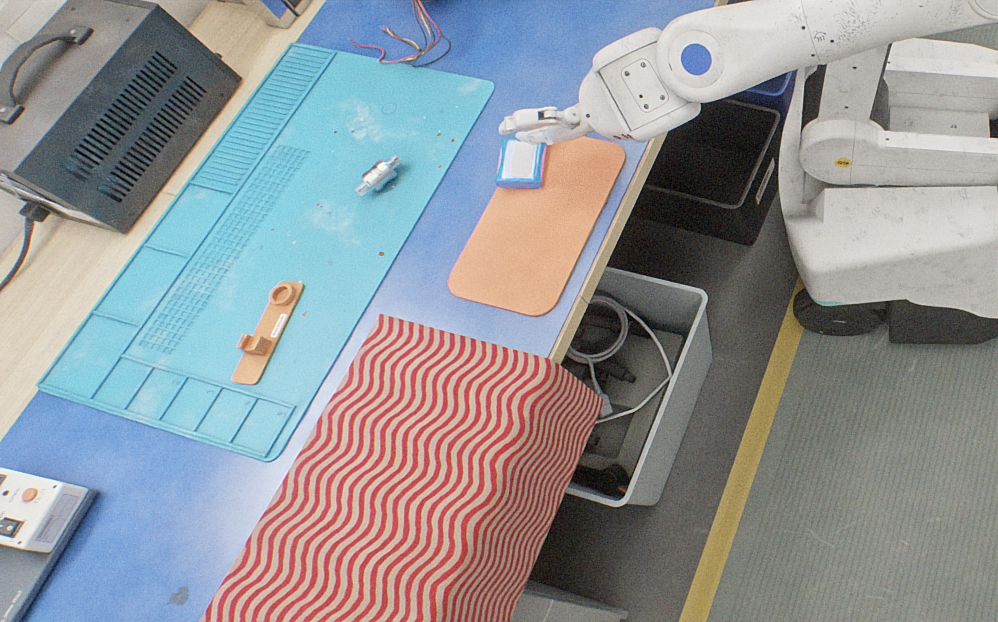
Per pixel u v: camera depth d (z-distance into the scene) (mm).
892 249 1418
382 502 893
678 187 1960
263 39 1228
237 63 1210
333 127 1135
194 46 1110
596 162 1074
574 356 1561
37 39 996
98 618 860
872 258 1418
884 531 1570
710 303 1819
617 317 1748
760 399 1710
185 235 1070
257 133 1140
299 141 1128
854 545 1562
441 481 899
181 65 1099
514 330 977
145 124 1071
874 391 1697
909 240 1422
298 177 1100
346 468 913
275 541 882
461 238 1041
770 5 781
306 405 949
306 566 867
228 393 963
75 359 998
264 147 1127
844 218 1452
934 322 1606
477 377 951
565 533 1614
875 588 1525
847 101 1330
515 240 1029
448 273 1019
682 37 774
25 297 1050
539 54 1172
